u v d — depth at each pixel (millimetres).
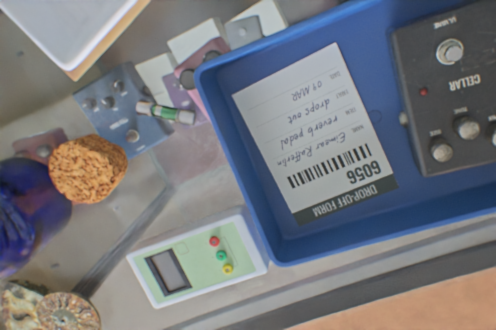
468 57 348
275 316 504
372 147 416
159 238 467
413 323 1560
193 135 1282
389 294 477
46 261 853
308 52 398
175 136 1290
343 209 441
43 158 714
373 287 477
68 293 500
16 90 954
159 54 1222
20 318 519
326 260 1534
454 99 358
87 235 974
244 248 446
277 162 433
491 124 361
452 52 333
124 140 685
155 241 463
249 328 514
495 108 357
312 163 429
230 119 421
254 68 409
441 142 357
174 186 1341
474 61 348
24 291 506
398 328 1574
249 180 422
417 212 416
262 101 416
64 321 514
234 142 414
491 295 1489
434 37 346
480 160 371
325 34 392
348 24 387
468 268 456
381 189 428
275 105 416
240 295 1624
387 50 389
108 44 386
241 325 515
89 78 1209
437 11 360
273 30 1098
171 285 474
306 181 435
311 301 493
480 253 449
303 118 416
